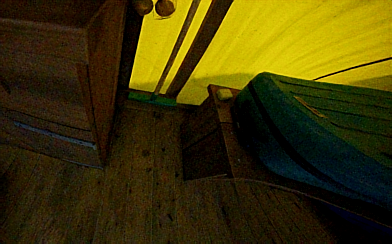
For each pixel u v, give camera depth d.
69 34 0.080
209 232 0.589
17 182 0.592
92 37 0.092
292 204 0.738
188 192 0.688
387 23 0.503
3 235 0.507
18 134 0.364
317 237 0.686
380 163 0.285
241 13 0.505
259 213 0.674
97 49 0.163
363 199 0.345
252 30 0.549
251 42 0.593
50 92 0.144
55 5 0.095
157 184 0.705
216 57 0.689
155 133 0.929
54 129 0.242
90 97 0.183
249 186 0.745
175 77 0.715
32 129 0.266
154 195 0.662
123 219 0.570
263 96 0.446
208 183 0.731
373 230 0.671
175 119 1.026
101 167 0.584
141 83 0.895
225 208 0.656
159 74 0.822
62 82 0.127
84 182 0.654
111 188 0.659
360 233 0.748
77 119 0.187
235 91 0.673
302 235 0.672
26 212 0.538
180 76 0.692
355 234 0.740
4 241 0.501
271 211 0.692
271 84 0.433
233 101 0.622
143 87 0.923
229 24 0.549
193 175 0.654
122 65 0.676
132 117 0.986
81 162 0.561
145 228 0.560
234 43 0.615
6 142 0.569
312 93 0.425
